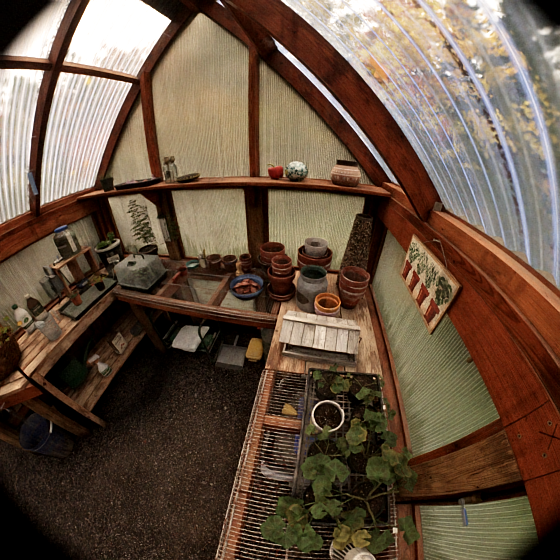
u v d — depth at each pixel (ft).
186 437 3.506
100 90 2.144
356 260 3.580
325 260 3.624
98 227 4.439
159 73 2.569
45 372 2.060
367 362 2.680
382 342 3.056
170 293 3.768
